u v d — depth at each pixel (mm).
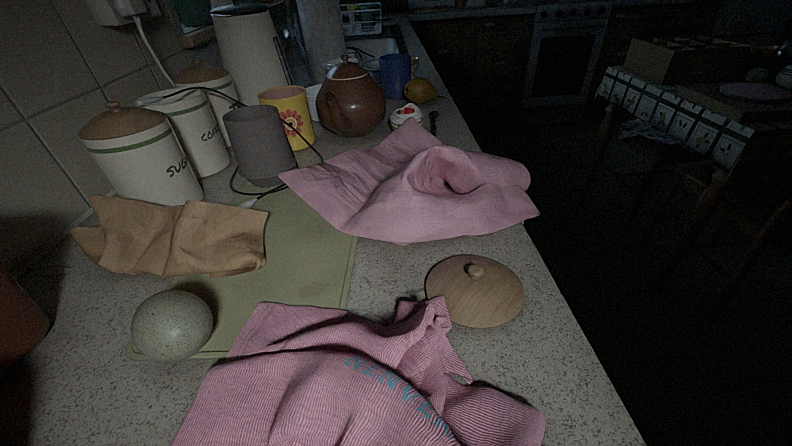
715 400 1122
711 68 1330
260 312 341
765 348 1257
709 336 1307
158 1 713
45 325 334
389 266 392
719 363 1221
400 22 2056
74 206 493
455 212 409
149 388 289
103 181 545
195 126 545
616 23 2491
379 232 411
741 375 1183
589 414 255
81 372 304
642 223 1867
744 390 1143
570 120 2902
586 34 2491
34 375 304
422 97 805
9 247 407
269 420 250
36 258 433
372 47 1633
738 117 1039
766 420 1068
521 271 375
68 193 485
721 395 1134
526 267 380
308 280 378
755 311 1385
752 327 1328
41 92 458
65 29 499
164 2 732
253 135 484
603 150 1816
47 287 392
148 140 433
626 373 1209
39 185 446
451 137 671
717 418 1079
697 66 1324
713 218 1871
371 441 210
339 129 659
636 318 1387
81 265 420
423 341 272
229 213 397
